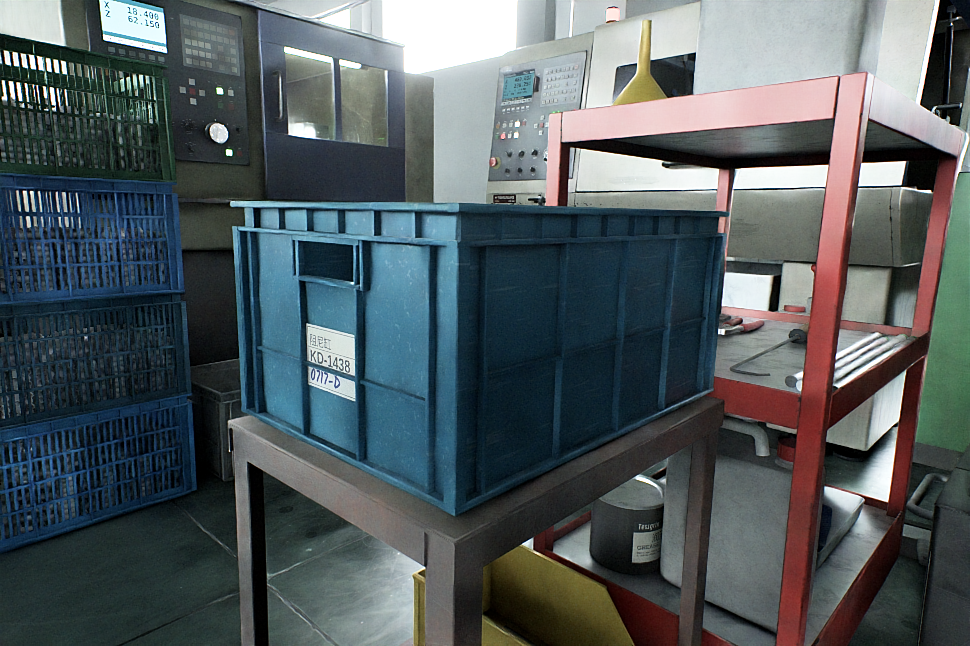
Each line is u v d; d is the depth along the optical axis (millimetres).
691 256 654
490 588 911
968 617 953
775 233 1921
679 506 905
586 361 530
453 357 401
